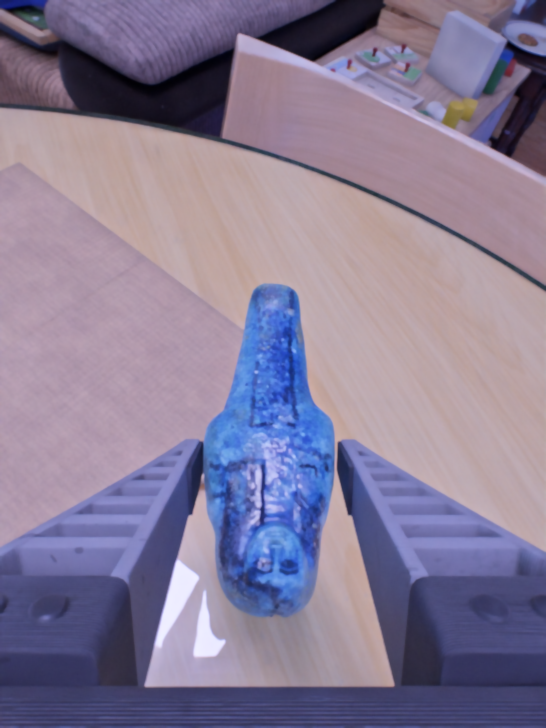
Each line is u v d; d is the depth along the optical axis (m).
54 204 0.353
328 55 1.101
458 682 0.051
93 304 0.308
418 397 0.315
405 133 0.484
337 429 0.294
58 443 0.255
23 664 0.051
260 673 0.220
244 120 0.488
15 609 0.056
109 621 0.056
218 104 0.933
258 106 0.481
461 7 1.053
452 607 0.057
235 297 0.341
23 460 0.248
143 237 0.362
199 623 0.228
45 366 0.279
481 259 0.399
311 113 0.494
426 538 0.072
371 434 0.295
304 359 0.136
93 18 0.733
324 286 0.359
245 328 0.142
